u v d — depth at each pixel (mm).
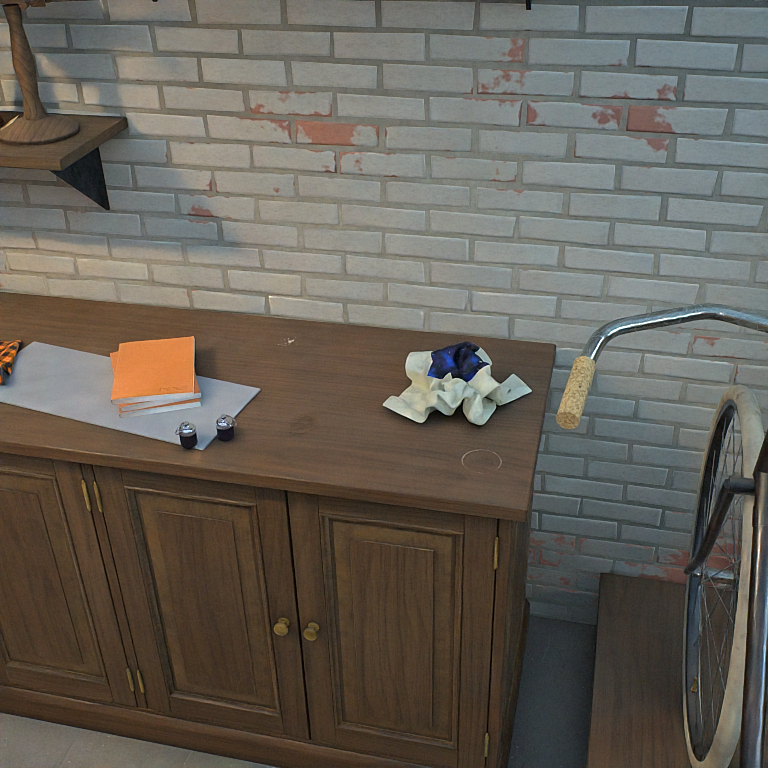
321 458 1643
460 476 1591
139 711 2086
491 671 1765
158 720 2074
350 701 1911
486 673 1769
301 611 1799
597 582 2297
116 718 2096
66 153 1751
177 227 2056
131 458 1661
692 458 2057
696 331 1904
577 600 2343
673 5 1607
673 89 1674
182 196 2013
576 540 2250
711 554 2180
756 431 1500
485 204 1866
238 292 2109
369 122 1837
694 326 1898
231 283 2097
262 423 1738
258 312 2120
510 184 1836
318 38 1773
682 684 1918
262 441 1690
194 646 1928
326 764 2005
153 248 2097
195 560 1795
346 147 1874
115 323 2081
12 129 1812
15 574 1941
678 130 1708
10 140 1797
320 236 1986
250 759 2059
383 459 1637
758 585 1312
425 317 2032
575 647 2316
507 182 1835
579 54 1681
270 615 1825
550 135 1768
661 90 1680
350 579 1729
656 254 1841
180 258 2095
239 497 1683
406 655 1796
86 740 2120
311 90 1831
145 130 1953
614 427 2061
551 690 2207
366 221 1944
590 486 2156
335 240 1983
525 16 1668
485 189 1851
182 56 1855
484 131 1793
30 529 1859
